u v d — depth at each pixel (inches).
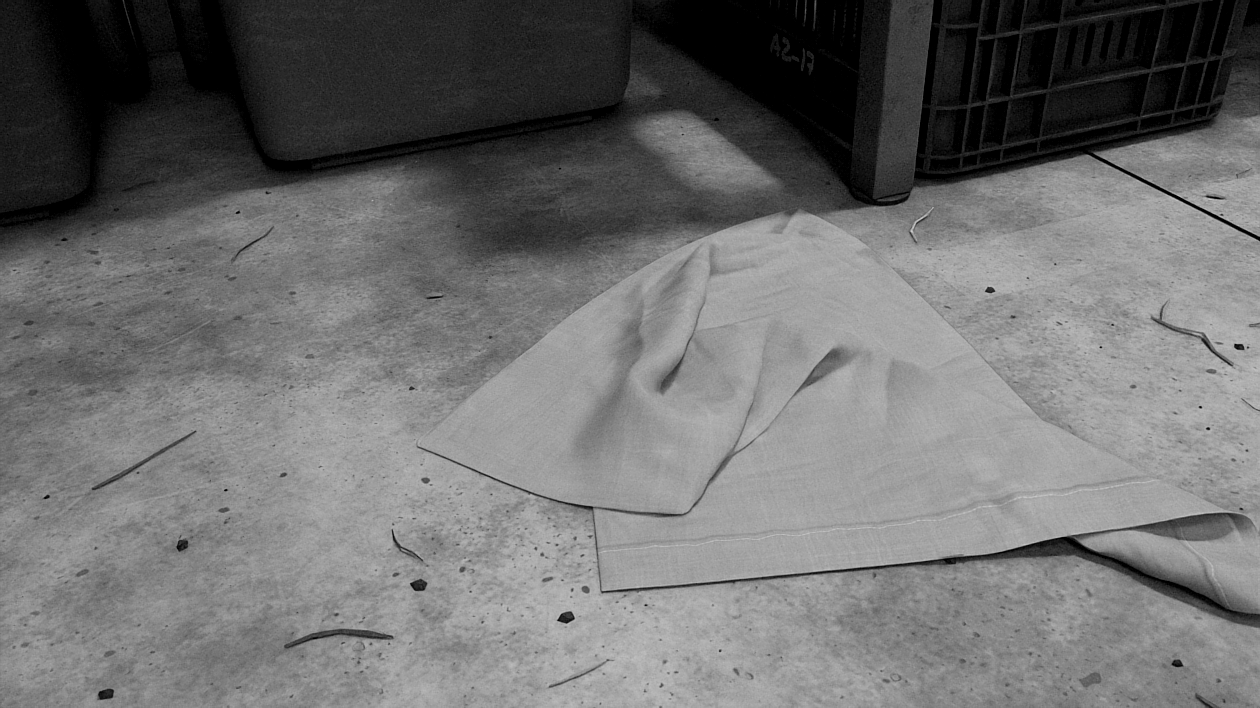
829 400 27.15
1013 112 38.71
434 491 25.60
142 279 34.92
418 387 29.23
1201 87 41.46
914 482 24.76
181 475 26.46
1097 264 33.44
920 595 22.28
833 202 37.75
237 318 32.54
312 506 25.31
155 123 46.65
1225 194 37.15
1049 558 23.03
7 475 26.71
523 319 31.98
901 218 36.54
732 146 42.22
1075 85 38.46
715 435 25.46
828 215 36.93
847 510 24.39
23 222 38.83
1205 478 24.98
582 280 33.80
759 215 37.12
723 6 50.43
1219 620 21.44
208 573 23.59
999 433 25.49
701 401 26.91
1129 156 40.06
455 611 22.39
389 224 37.60
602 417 26.29
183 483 26.20
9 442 27.84
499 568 23.39
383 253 35.81
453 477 26.01
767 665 20.92
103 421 28.46
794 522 24.12
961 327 30.73
